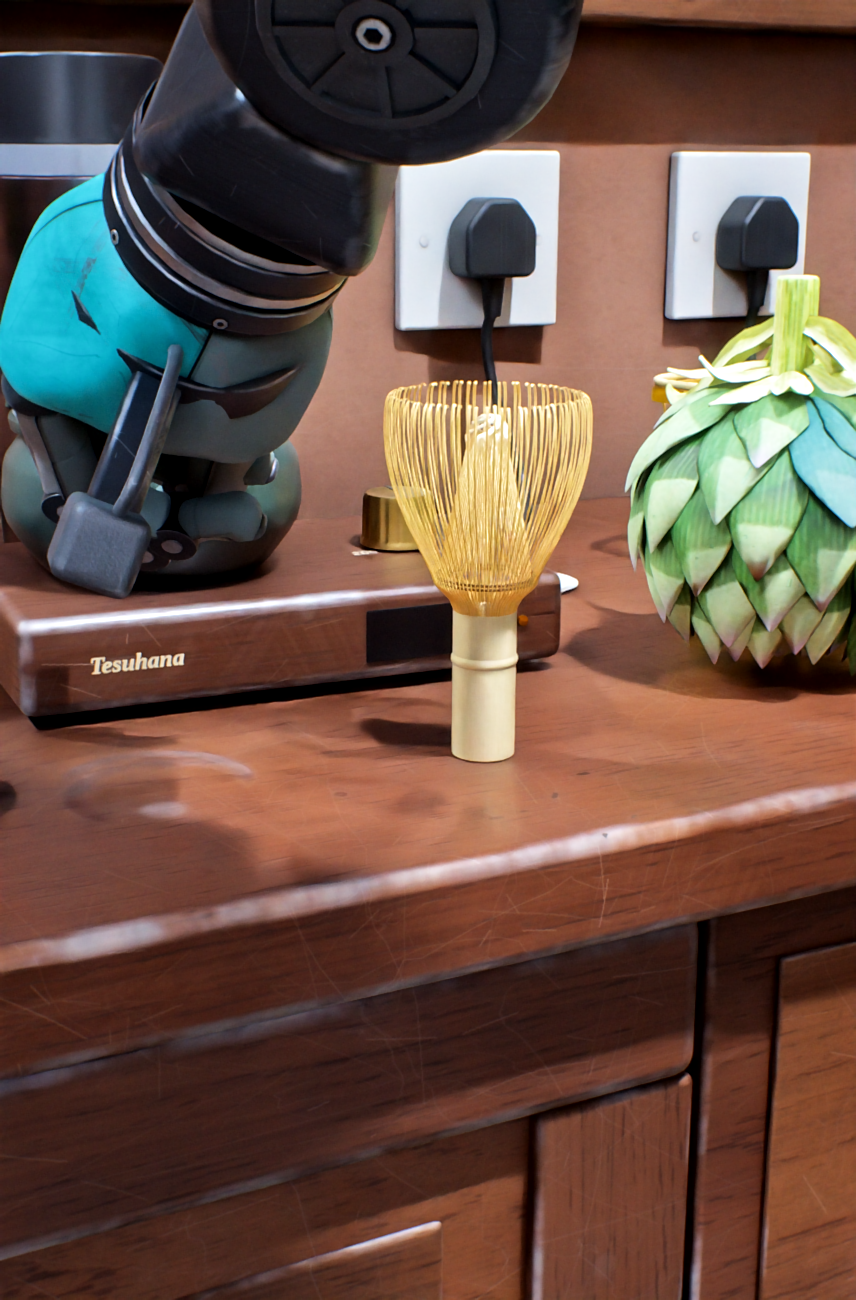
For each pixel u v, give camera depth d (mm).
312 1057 475
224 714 586
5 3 769
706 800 511
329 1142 484
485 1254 531
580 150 916
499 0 318
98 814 497
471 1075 501
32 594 591
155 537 482
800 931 552
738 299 972
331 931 450
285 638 592
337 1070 479
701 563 593
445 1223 521
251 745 556
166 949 430
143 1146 457
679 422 605
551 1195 529
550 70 329
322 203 368
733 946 540
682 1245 560
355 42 325
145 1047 436
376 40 324
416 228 875
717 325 982
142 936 427
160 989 431
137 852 470
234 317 403
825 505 579
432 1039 492
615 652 662
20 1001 415
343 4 320
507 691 538
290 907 444
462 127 341
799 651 665
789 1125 565
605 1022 519
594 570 792
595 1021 518
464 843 478
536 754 549
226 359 417
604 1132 533
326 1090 479
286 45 331
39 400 431
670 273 953
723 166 947
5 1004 413
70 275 417
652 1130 542
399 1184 510
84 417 434
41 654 560
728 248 946
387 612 604
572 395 949
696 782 526
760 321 994
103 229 413
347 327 879
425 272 883
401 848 474
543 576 627
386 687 617
